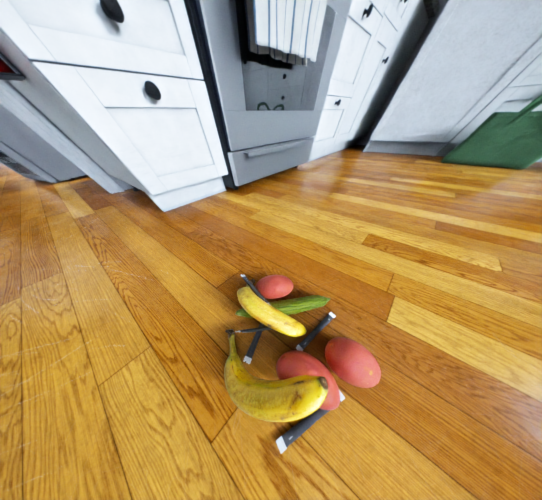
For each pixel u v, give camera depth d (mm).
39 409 187
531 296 275
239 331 226
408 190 669
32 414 184
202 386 198
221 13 308
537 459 148
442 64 861
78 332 255
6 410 187
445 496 135
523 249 367
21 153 803
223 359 219
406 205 562
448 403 178
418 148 1198
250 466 151
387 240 411
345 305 275
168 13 292
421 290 292
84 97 282
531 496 134
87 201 705
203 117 440
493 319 247
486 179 738
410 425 167
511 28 701
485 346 220
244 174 651
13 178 1097
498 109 864
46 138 542
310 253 383
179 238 453
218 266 360
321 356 218
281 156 753
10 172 1260
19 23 210
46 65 240
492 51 761
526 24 679
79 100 281
